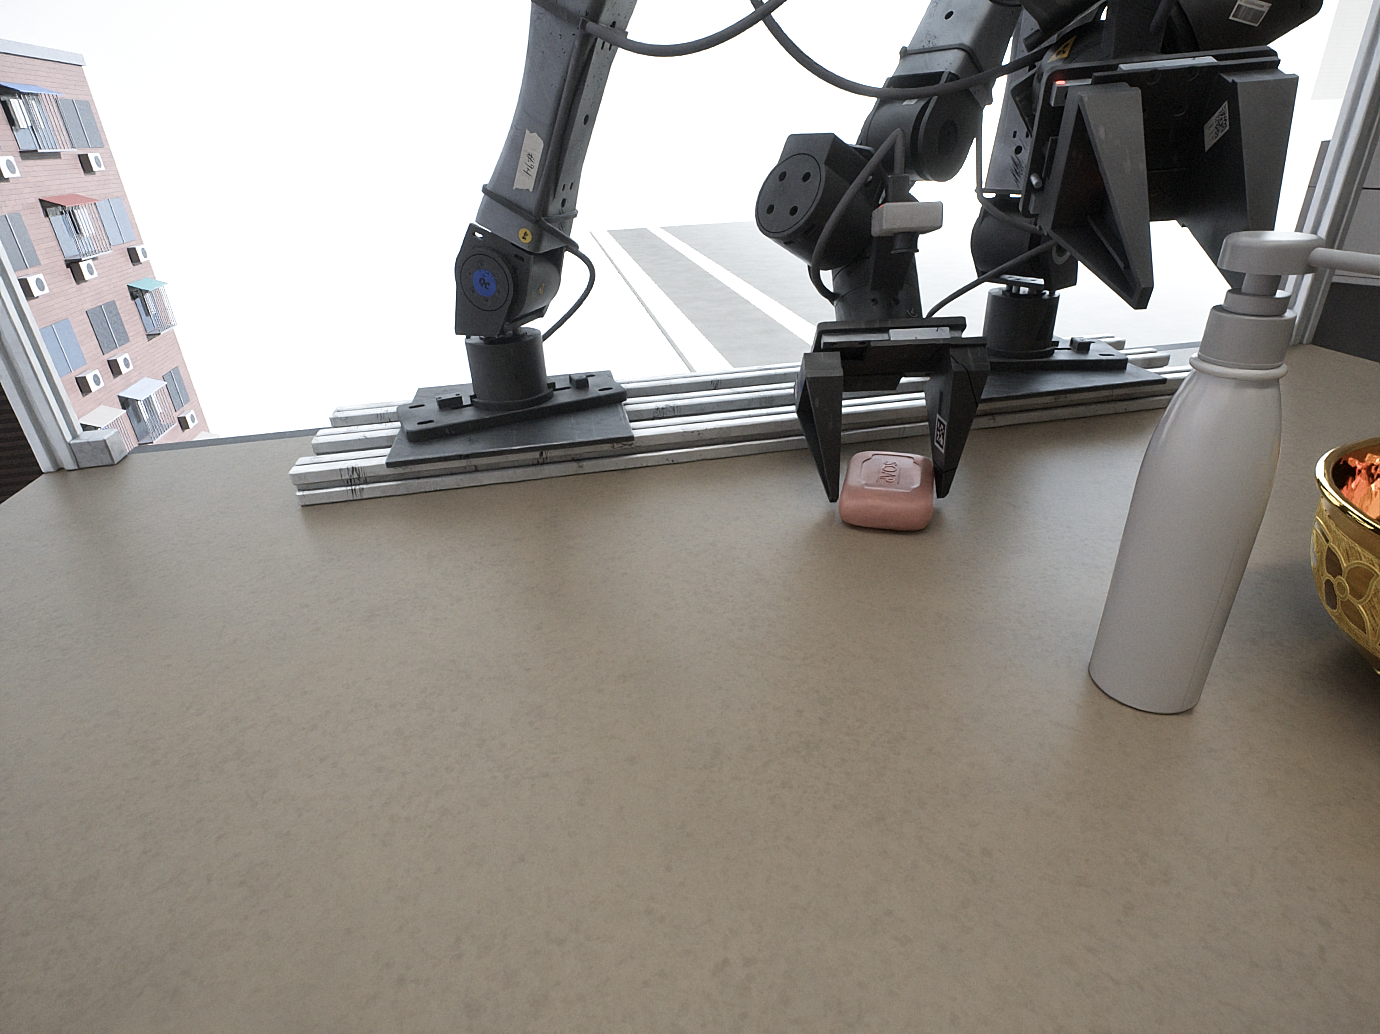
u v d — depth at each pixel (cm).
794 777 31.9
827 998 23.7
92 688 38.9
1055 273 65.2
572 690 37.4
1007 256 65.7
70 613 45.5
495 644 41.1
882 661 38.5
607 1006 23.7
